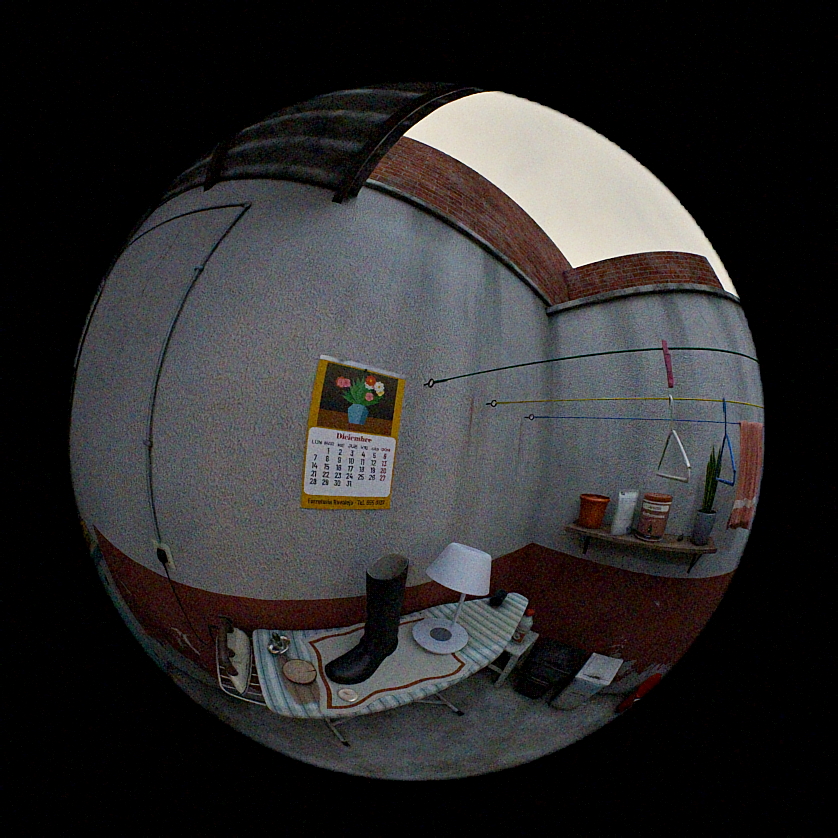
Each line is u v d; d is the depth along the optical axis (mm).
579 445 1029
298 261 479
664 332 551
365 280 596
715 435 284
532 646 836
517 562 1087
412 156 809
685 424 483
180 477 340
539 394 1119
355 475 601
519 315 1034
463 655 450
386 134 186
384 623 429
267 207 366
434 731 317
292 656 331
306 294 507
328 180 410
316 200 458
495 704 505
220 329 388
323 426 553
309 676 271
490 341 893
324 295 535
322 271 522
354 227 554
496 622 613
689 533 342
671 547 351
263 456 474
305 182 406
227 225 304
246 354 438
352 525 599
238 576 406
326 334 549
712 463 257
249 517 447
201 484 377
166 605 185
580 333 1039
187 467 355
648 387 685
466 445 821
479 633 558
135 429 240
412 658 435
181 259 237
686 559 295
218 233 295
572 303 1043
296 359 512
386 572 531
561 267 2017
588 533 732
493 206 1277
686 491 432
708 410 334
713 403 295
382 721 392
